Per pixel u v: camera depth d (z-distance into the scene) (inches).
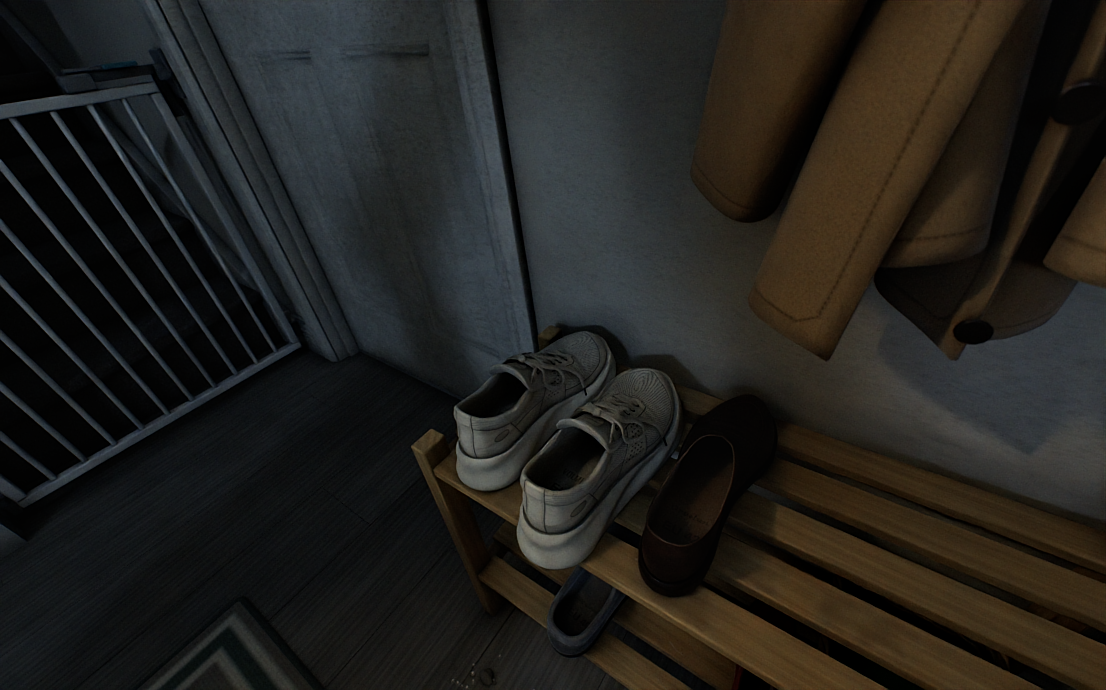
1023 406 16.45
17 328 46.76
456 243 34.39
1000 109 8.47
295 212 46.11
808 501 18.34
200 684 29.05
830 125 10.15
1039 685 22.27
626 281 23.67
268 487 41.33
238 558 36.01
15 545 38.34
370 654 29.74
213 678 29.26
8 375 45.50
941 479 18.48
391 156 33.11
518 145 22.81
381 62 28.95
